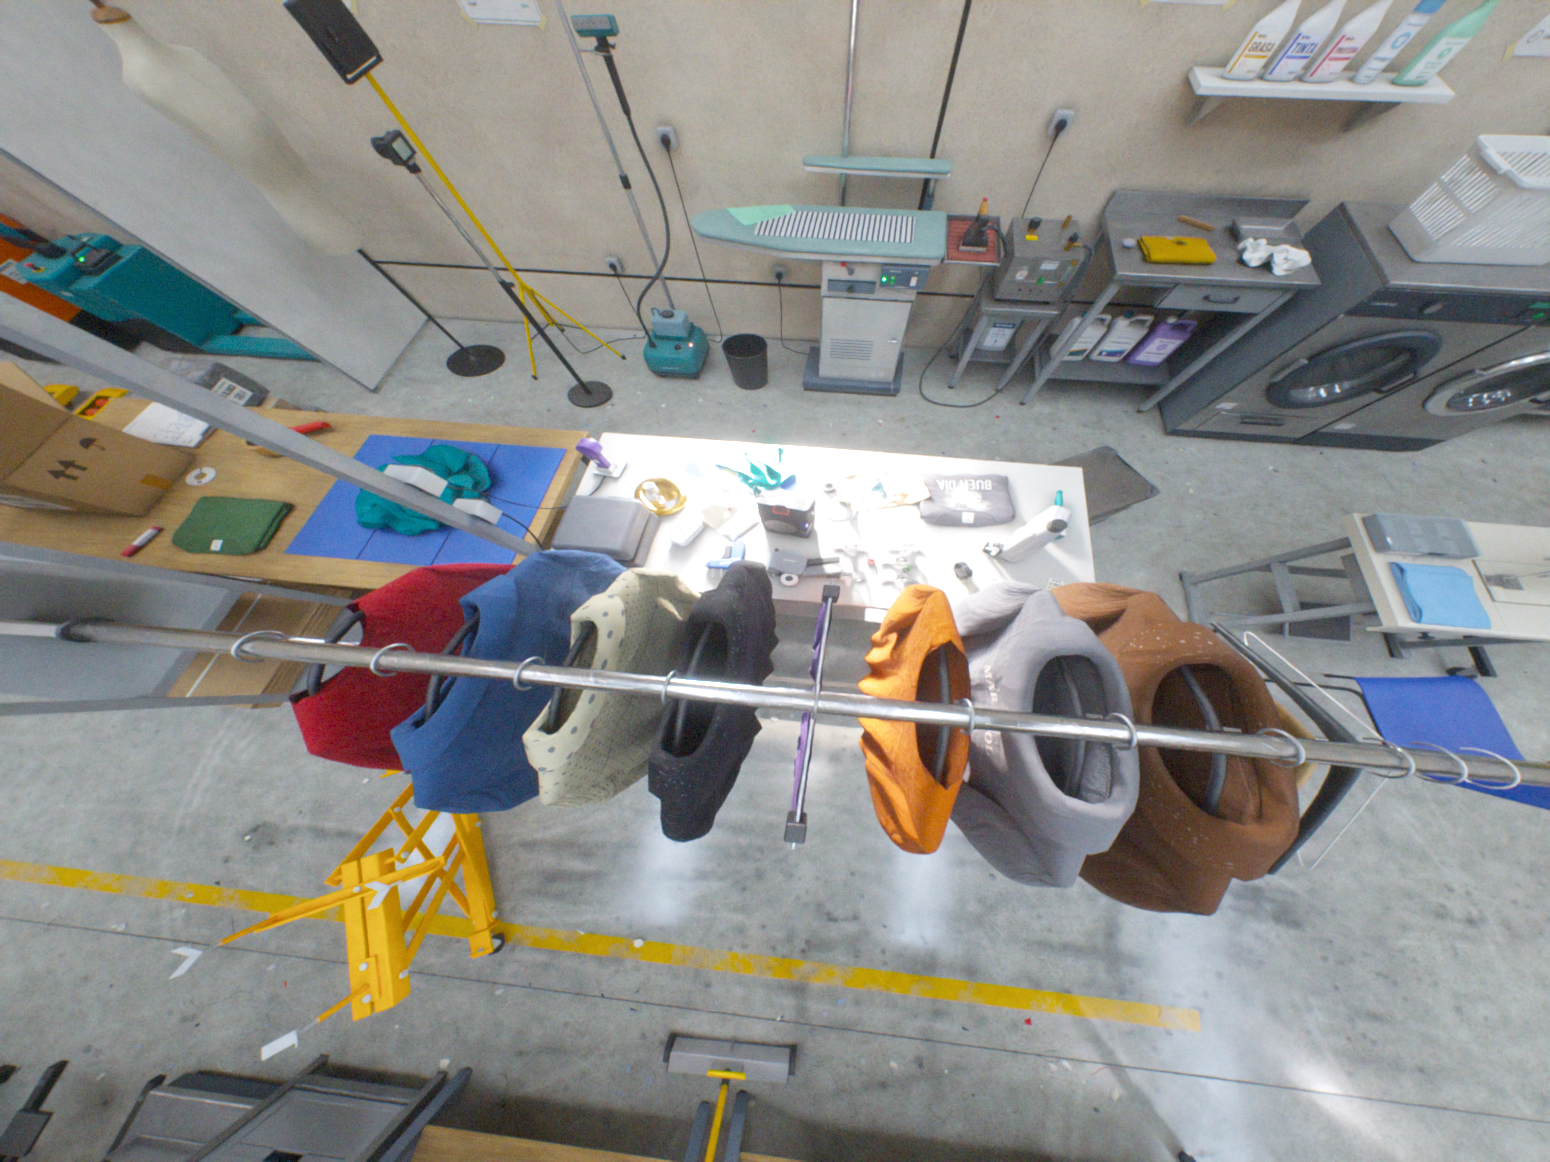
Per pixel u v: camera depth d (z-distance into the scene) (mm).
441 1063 1425
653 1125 1367
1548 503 2279
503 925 1576
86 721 1873
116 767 1798
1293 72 1376
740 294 2505
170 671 1050
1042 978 1507
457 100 1734
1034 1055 1427
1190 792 512
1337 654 1961
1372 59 1345
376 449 1365
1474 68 1398
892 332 2184
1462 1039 1437
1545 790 1240
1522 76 1405
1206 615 2039
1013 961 1526
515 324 2890
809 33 1462
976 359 2418
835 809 1721
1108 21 1374
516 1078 1412
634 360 2746
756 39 1487
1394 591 1301
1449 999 1478
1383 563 1339
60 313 2523
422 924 1306
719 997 1491
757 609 763
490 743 548
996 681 639
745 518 1247
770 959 1532
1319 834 1677
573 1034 1455
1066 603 722
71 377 2713
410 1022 1469
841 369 2492
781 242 1770
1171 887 469
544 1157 1208
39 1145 1356
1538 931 1552
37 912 1599
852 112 1654
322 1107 1289
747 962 1529
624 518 1084
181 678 1358
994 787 607
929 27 1423
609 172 1940
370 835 1414
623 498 1118
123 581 1143
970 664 787
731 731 638
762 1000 1487
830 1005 1481
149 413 1433
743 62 1547
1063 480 1309
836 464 1336
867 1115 1373
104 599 1122
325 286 2310
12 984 1516
